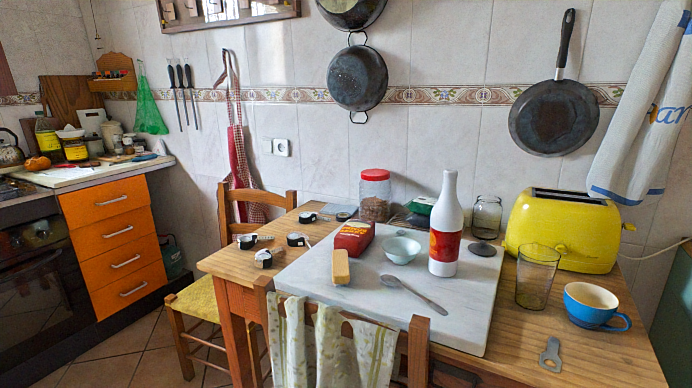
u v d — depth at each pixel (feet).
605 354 2.195
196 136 6.003
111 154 6.367
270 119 5.091
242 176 5.551
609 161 3.004
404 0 3.698
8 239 4.475
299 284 2.854
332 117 4.573
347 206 4.738
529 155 3.580
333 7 3.667
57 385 5.111
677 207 3.129
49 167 5.786
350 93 4.001
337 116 4.532
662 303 3.345
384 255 3.284
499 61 3.448
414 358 2.270
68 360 5.501
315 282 2.876
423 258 3.213
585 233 2.953
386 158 4.379
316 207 4.825
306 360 2.651
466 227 4.075
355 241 3.141
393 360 2.322
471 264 3.091
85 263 5.391
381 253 3.323
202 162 6.142
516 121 3.386
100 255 5.572
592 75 3.130
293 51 4.548
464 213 4.109
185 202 6.766
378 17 3.885
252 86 5.062
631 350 2.221
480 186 3.920
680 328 2.940
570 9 3.022
